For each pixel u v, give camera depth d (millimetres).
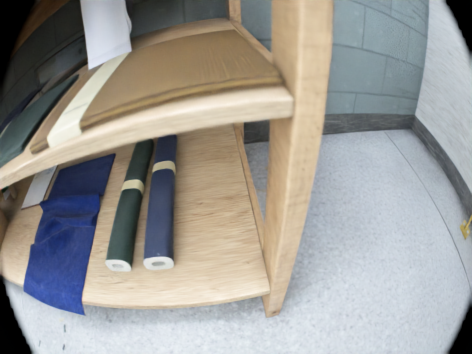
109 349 441
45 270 408
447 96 744
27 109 333
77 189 638
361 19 749
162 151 679
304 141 239
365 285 564
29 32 382
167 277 455
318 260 646
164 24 678
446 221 651
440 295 445
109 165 716
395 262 593
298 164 256
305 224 739
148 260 442
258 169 928
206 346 489
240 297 431
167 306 414
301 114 219
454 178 773
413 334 402
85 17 318
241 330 520
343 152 992
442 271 504
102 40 364
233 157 717
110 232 529
